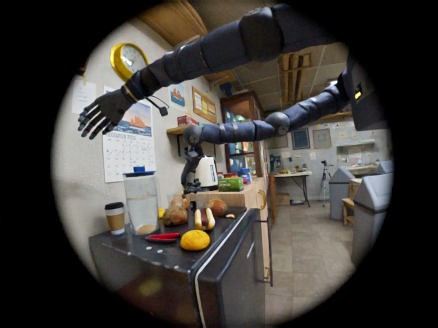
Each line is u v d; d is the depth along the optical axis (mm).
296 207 3187
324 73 2193
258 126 509
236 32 224
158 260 320
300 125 532
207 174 913
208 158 934
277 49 230
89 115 380
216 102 1739
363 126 376
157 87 394
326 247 1553
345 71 447
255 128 516
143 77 364
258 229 612
